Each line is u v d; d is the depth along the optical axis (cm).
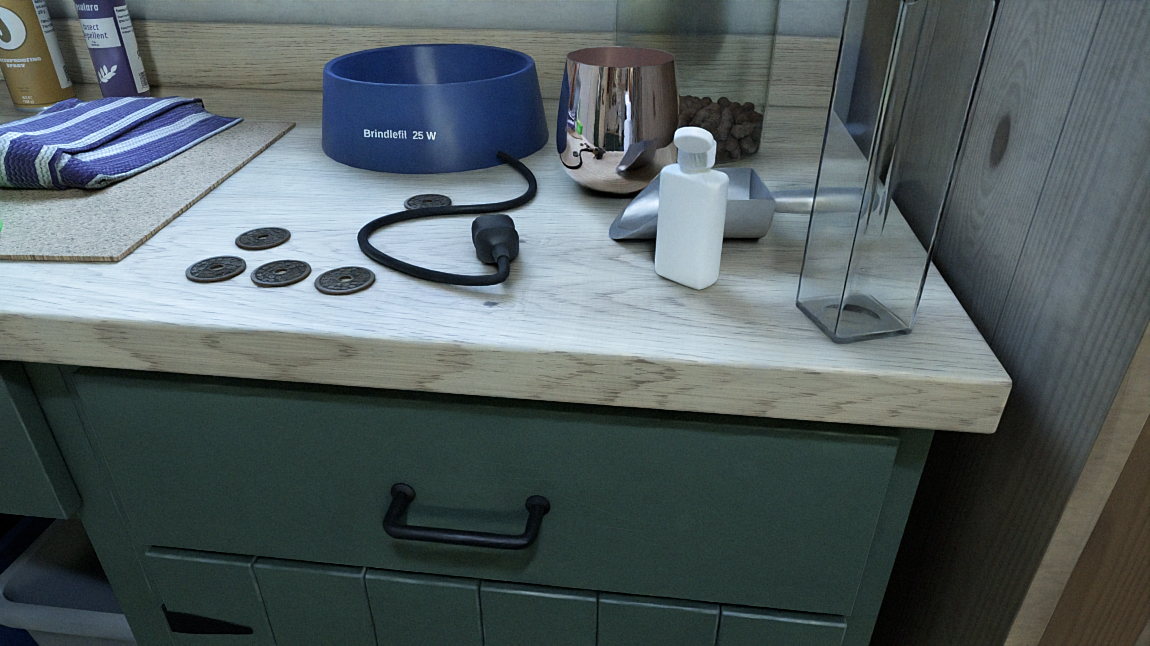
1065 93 41.8
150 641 68.8
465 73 84.3
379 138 68.3
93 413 52.4
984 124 52.2
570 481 50.2
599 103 58.1
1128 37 36.4
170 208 60.1
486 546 48.5
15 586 84.1
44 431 55.8
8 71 85.3
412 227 58.0
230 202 62.5
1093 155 38.7
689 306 47.2
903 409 41.8
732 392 42.6
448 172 69.2
